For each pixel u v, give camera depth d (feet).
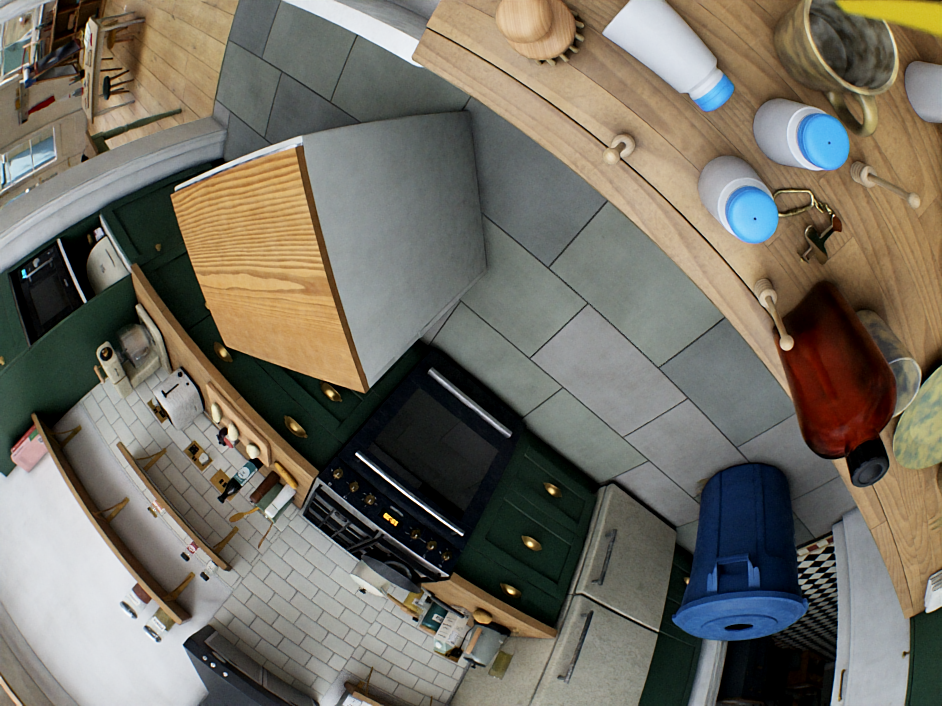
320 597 4.505
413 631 4.846
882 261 0.760
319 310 2.757
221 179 2.483
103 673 1.605
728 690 5.770
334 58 4.070
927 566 1.033
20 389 2.250
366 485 4.191
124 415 4.168
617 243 4.095
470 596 4.036
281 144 2.135
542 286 4.809
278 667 3.460
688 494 5.679
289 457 3.851
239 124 5.357
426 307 3.789
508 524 4.962
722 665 4.441
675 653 4.691
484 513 4.858
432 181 3.515
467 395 5.810
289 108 4.791
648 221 1.112
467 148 4.014
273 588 4.210
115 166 3.686
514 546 4.791
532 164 4.001
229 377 4.045
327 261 2.498
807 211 0.844
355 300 2.832
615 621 4.386
